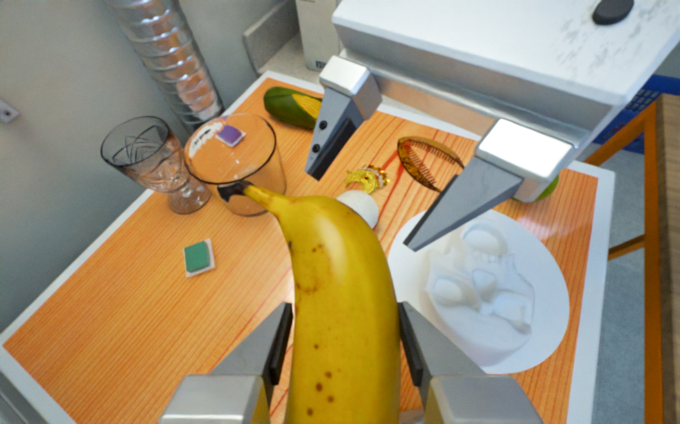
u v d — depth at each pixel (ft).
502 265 1.054
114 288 1.273
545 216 1.285
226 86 2.207
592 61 0.182
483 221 1.183
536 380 0.980
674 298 1.091
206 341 1.129
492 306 0.953
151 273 1.295
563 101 0.198
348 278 0.263
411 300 1.139
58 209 1.526
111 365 1.111
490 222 1.177
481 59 0.217
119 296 1.252
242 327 1.145
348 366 0.240
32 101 1.263
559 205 1.307
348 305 0.255
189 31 1.457
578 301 1.096
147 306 1.219
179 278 1.272
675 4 0.169
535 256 1.189
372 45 0.292
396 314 0.283
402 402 0.978
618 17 0.177
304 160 1.565
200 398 0.186
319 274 0.271
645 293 1.216
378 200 1.397
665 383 0.992
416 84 0.280
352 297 0.257
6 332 1.214
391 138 1.597
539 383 0.975
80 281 1.303
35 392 1.087
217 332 1.143
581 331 1.047
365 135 1.624
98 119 1.521
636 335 3.751
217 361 1.089
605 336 3.773
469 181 0.236
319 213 0.295
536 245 1.213
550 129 0.219
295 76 2.281
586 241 1.212
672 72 5.132
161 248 1.357
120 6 1.211
